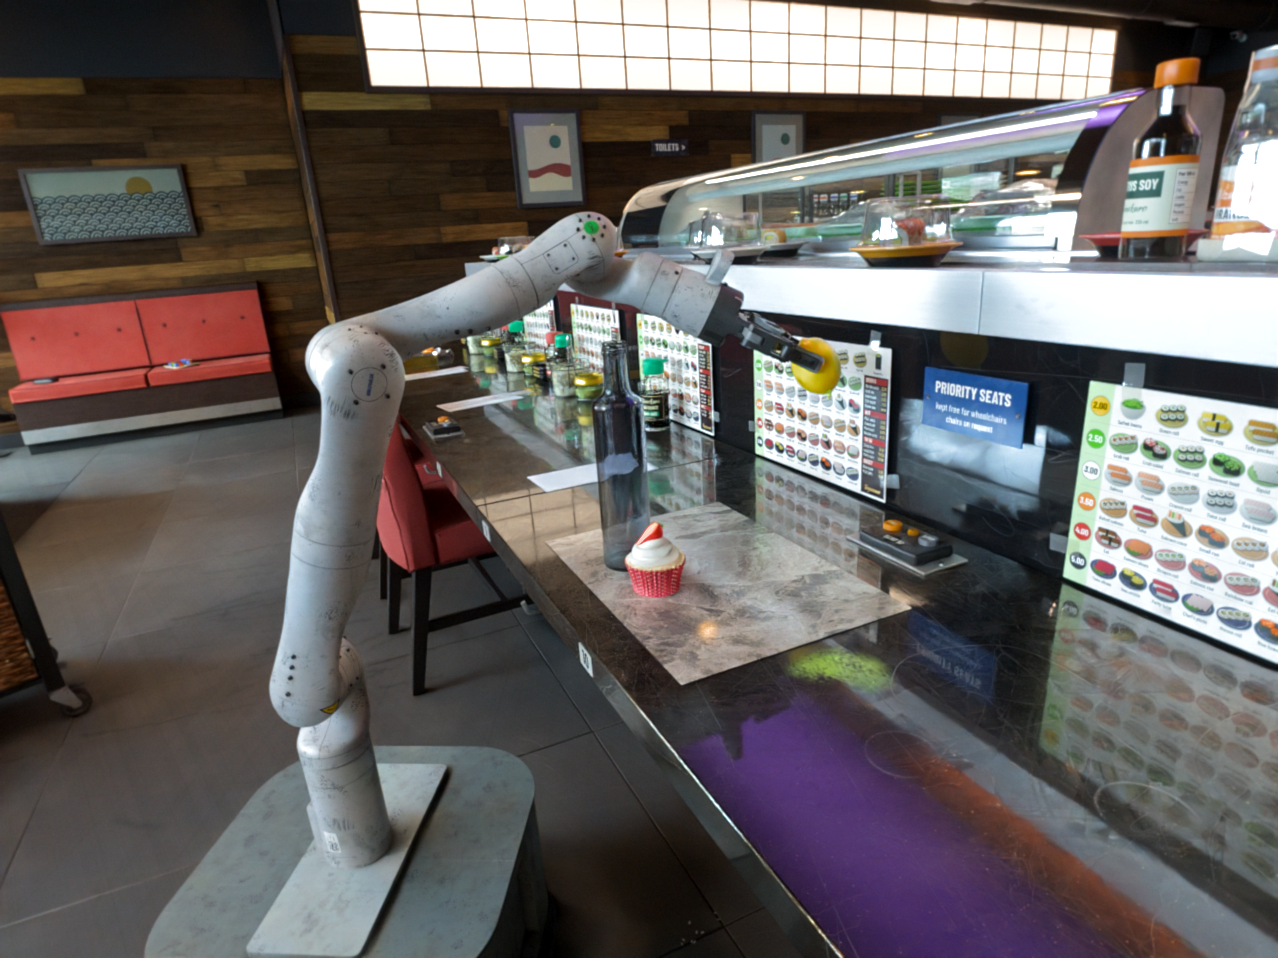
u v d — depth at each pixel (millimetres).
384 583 2498
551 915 1244
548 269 867
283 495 3714
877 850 481
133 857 1475
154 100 4998
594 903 1309
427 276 4937
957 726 593
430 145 4721
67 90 4794
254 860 1058
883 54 5858
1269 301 581
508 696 1931
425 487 2199
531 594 935
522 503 1173
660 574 818
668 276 896
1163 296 653
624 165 5289
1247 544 639
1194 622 693
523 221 5102
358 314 4819
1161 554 709
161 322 5271
